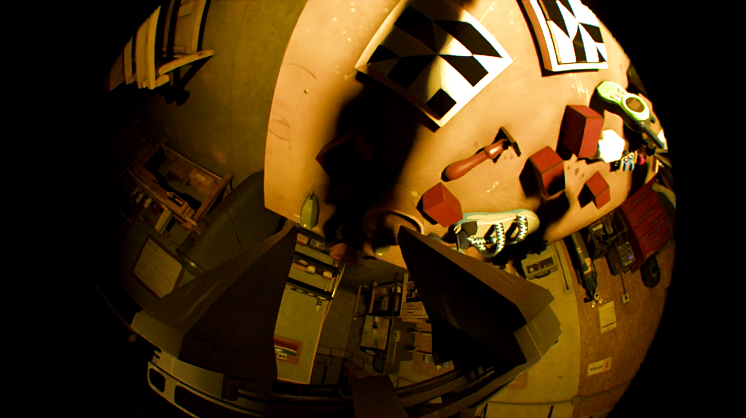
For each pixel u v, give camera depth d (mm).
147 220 927
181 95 575
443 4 58
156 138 903
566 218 267
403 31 96
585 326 515
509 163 224
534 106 129
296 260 1987
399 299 3575
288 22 386
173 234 1223
